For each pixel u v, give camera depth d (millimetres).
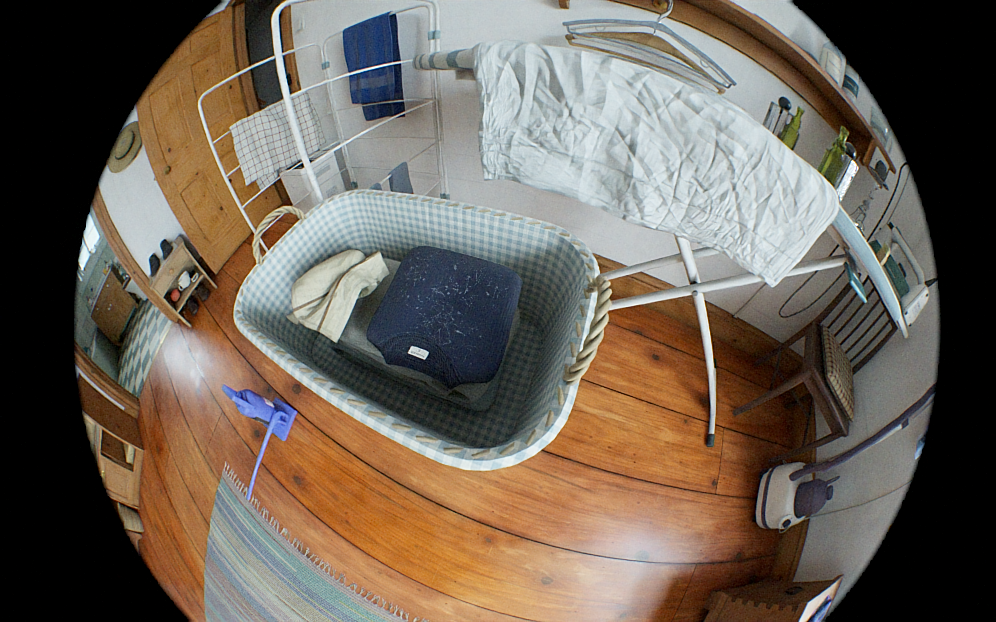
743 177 170
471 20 405
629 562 555
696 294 459
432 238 401
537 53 171
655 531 608
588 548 594
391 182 603
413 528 607
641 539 597
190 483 427
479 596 499
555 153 265
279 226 1350
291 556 451
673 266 891
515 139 268
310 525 544
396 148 901
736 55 217
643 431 802
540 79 195
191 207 699
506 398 402
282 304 336
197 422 606
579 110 206
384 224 408
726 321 931
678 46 297
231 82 447
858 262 147
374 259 305
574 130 230
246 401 545
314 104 726
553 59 170
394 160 958
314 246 371
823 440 415
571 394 210
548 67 180
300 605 334
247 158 475
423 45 497
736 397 867
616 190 269
